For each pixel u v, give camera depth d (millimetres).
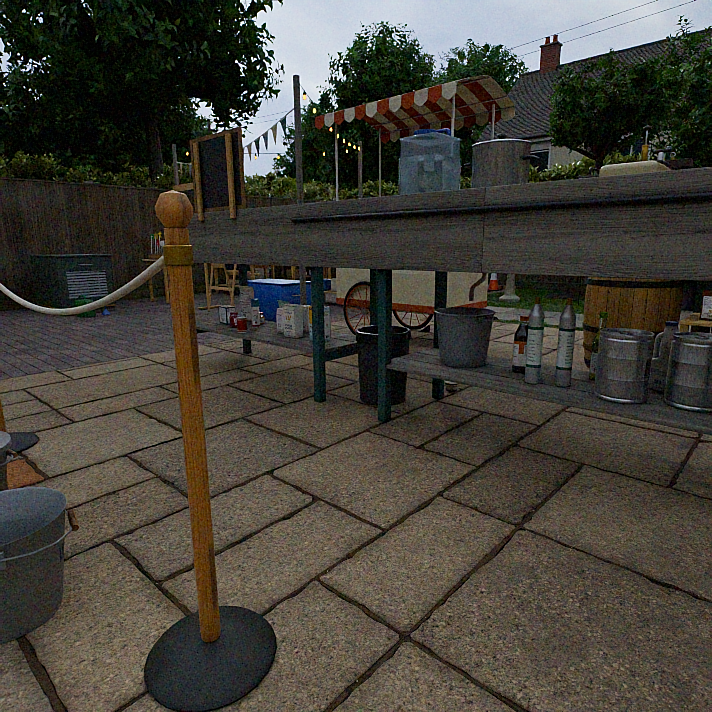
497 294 8244
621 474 1901
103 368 3626
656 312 3095
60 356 4030
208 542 1008
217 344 4447
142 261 8237
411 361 2460
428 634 1135
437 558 1408
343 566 1377
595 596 1251
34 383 3246
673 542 1471
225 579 1331
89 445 2232
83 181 8225
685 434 2280
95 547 1481
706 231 1427
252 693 992
